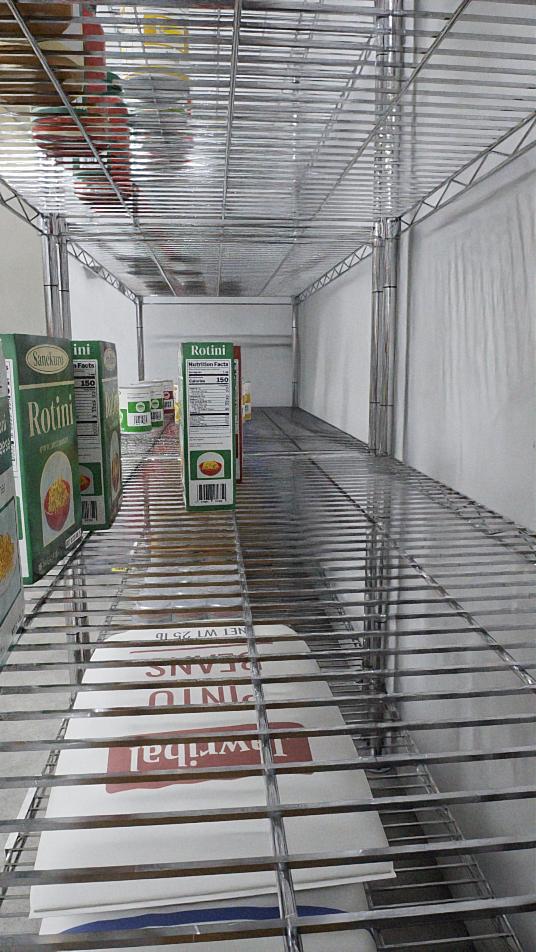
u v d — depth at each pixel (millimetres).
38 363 478
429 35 448
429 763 265
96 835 572
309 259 1475
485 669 345
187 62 1404
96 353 595
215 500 706
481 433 793
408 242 1069
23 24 420
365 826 603
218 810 234
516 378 697
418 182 832
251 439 1362
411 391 1073
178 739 280
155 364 2405
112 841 567
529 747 271
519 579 699
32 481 467
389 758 265
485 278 770
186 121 1630
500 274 729
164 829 578
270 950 591
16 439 451
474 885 765
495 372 749
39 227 991
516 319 693
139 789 605
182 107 581
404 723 291
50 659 1667
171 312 2376
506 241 712
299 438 1394
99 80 525
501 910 190
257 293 2216
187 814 232
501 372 734
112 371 669
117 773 255
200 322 2392
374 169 775
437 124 628
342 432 1504
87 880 204
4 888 754
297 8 414
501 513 741
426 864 972
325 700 311
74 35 450
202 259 1477
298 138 666
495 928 704
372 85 1274
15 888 926
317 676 336
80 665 350
